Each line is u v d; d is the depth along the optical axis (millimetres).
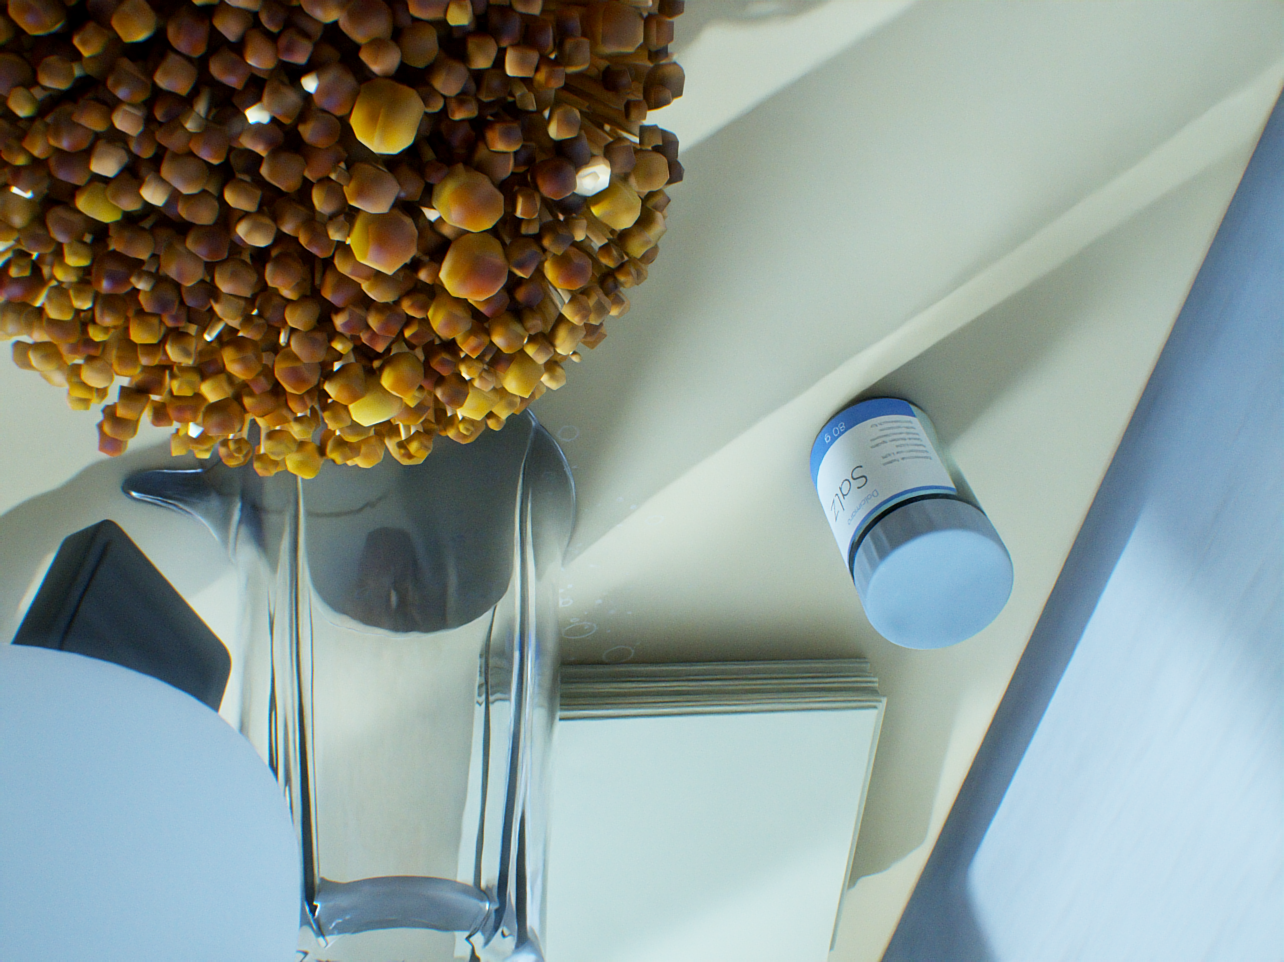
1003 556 345
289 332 234
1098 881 474
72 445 371
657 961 486
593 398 384
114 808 86
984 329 388
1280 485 405
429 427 264
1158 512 465
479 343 237
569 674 434
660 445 396
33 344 239
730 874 466
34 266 227
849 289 376
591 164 227
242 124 209
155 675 120
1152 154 365
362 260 217
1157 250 382
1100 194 370
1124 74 352
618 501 405
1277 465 407
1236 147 367
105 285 218
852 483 369
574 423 388
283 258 217
